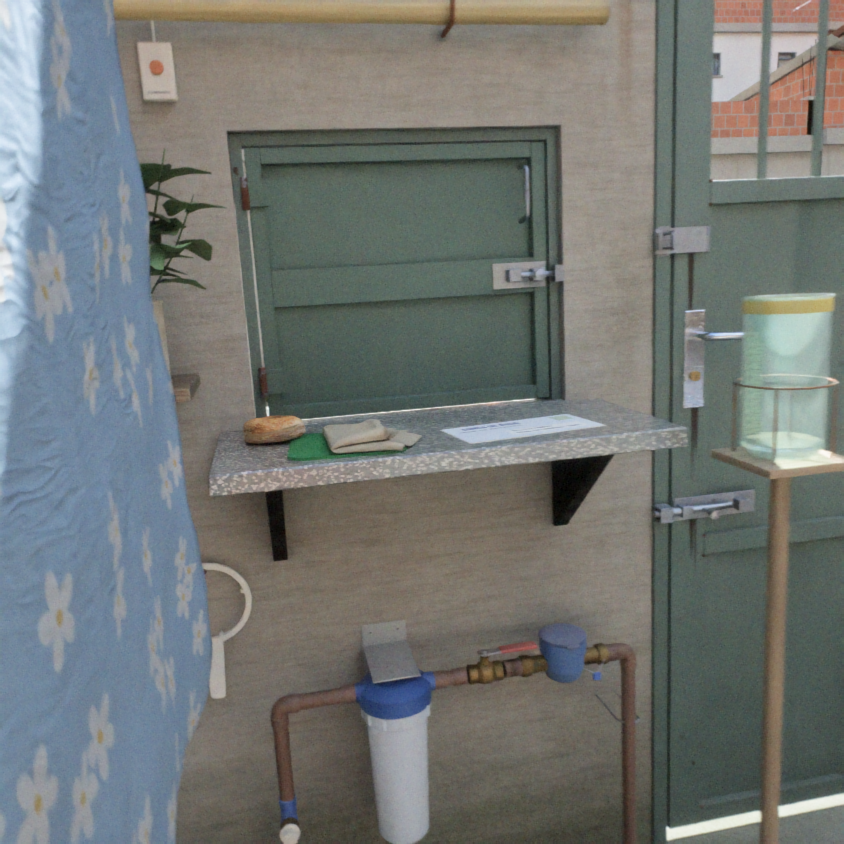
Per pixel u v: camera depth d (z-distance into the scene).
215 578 1.291
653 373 1.390
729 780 1.605
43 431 0.298
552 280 1.331
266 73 1.166
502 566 1.399
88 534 0.336
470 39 1.220
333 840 1.425
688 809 1.575
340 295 1.270
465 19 1.162
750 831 1.601
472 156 1.273
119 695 0.396
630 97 1.291
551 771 1.496
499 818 1.490
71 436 0.334
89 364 0.381
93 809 0.338
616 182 1.312
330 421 1.284
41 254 0.316
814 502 1.525
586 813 1.531
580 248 1.321
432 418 1.259
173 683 0.579
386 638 1.370
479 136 1.268
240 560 1.294
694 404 1.408
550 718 1.475
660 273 1.352
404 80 1.210
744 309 0.955
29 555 0.270
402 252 1.295
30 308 0.288
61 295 0.333
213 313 1.213
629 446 1.072
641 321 1.369
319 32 1.171
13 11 0.301
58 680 0.292
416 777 1.277
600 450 1.063
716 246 1.383
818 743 1.636
